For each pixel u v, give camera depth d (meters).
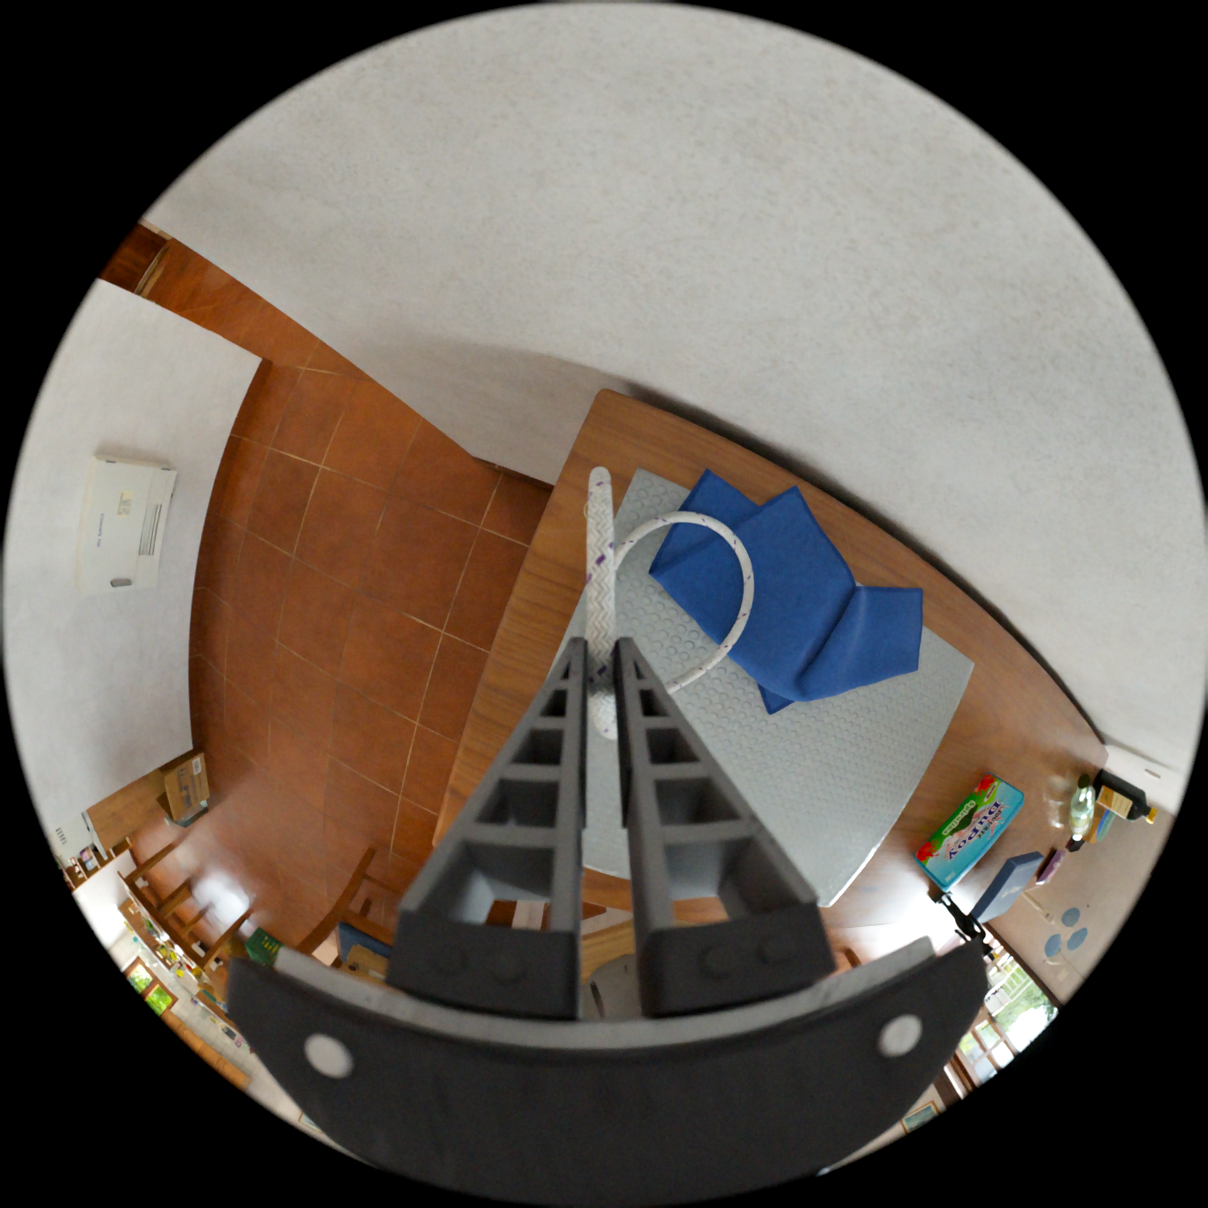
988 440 0.122
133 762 0.676
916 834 0.319
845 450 0.228
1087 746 0.331
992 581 0.256
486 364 0.329
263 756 1.192
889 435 0.180
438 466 1.085
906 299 0.085
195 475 0.871
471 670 1.155
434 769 1.193
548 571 0.280
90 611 0.458
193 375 0.645
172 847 1.314
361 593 1.124
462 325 0.253
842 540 0.280
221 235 0.083
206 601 1.114
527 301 0.199
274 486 1.073
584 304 0.188
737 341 0.173
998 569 0.229
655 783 0.066
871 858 0.319
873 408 0.166
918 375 0.120
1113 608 0.115
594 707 0.114
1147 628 0.079
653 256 0.129
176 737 0.995
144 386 0.445
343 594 1.123
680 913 0.319
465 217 0.121
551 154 0.076
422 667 1.153
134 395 0.418
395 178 0.085
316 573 1.114
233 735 1.183
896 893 0.332
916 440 0.167
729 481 0.275
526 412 0.455
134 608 0.700
